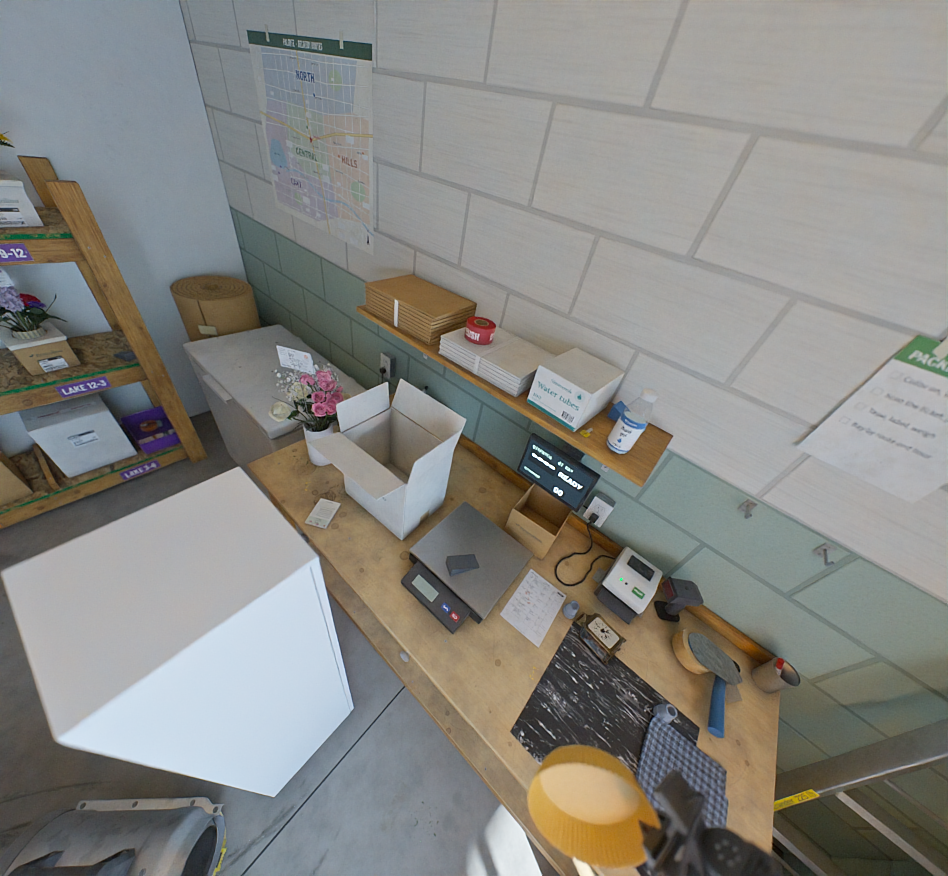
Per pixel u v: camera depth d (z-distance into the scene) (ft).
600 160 2.654
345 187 4.515
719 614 3.653
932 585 2.457
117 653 1.554
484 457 4.942
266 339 6.462
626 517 3.894
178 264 6.715
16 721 4.189
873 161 1.875
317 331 6.700
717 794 2.659
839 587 2.832
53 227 4.614
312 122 4.403
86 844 3.003
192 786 4.057
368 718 4.799
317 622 2.505
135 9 4.893
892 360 2.122
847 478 2.509
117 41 4.919
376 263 4.784
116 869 2.787
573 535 4.302
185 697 1.793
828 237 2.088
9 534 5.721
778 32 1.896
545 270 3.295
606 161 2.632
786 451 2.676
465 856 4.034
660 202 2.530
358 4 3.370
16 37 4.362
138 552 1.888
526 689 2.977
